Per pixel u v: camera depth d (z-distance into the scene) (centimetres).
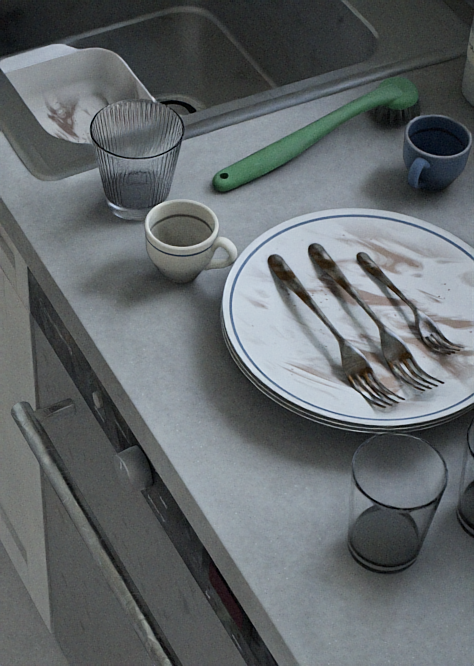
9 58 184.9
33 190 149.9
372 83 159.5
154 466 133.6
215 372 135.0
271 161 149.4
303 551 123.2
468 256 138.8
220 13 196.6
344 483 127.3
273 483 127.4
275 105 156.7
